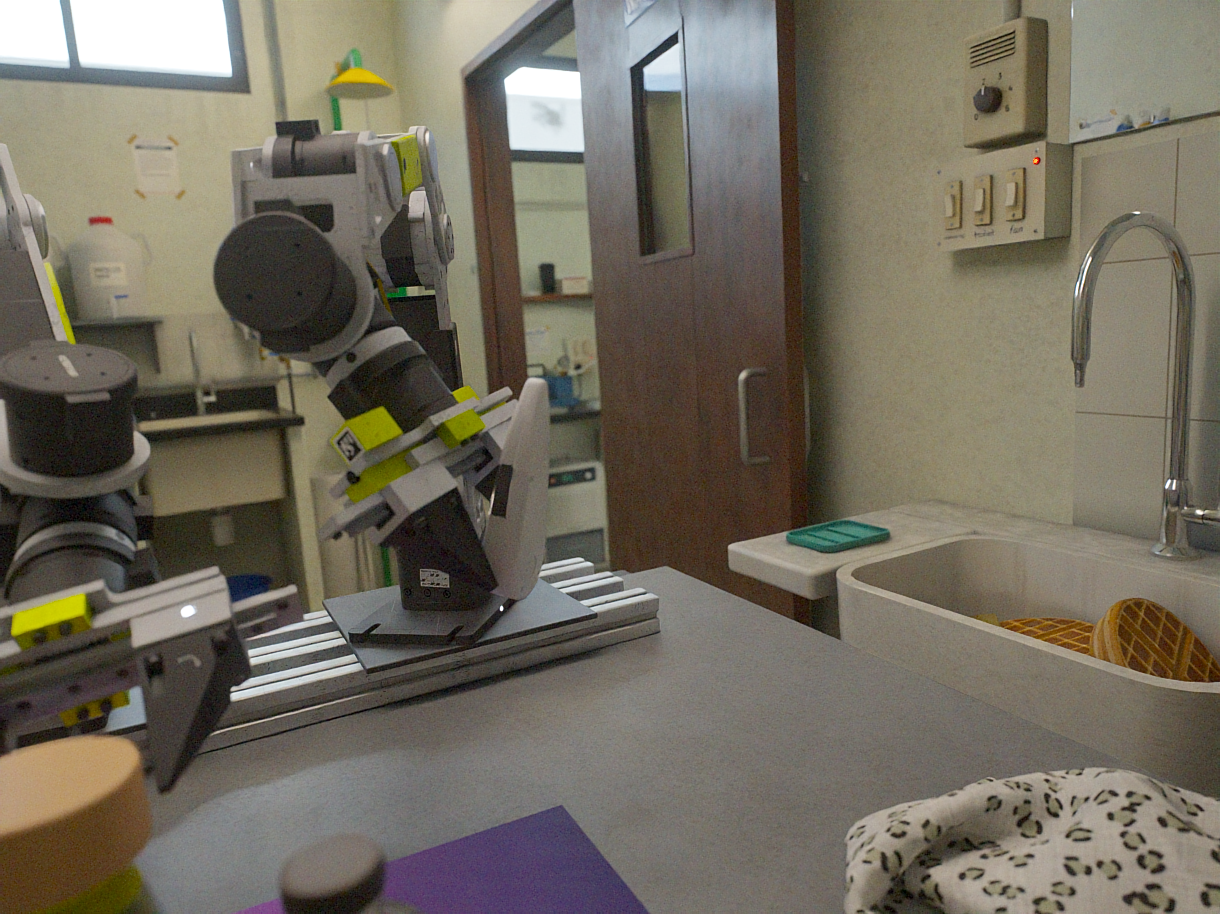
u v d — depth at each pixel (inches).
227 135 132.43
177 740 14.05
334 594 136.30
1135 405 43.42
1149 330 42.33
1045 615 43.59
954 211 48.09
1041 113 45.18
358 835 10.73
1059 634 38.48
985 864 17.78
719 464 66.86
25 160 120.48
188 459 115.10
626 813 22.66
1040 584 43.66
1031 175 44.11
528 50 107.10
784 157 54.20
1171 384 41.76
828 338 62.15
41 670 14.95
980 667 33.62
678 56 73.53
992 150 48.57
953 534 46.83
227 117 132.15
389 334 20.01
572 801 23.39
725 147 60.28
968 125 47.51
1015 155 44.74
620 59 75.50
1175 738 27.67
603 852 21.06
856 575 42.04
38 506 17.95
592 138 84.08
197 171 130.99
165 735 14.07
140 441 18.69
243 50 132.32
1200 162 39.35
